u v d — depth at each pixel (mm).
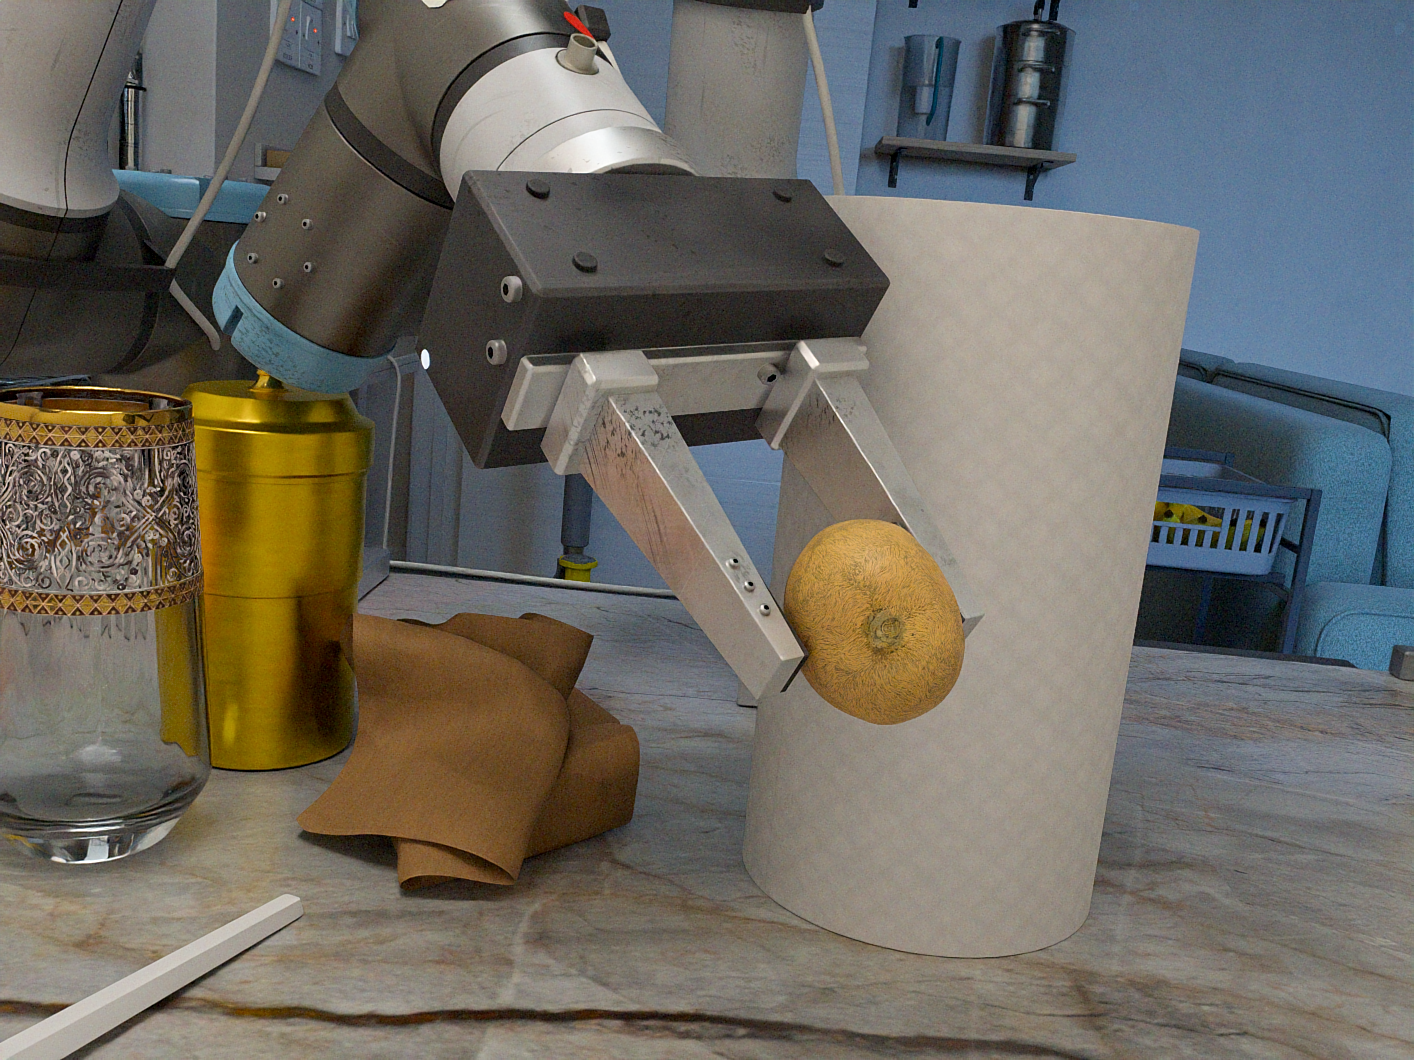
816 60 587
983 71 3103
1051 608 404
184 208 651
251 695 507
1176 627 2029
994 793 414
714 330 349
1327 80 3074
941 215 384
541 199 334
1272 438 1733
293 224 442
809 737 432
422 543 3244
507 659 482
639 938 418
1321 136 3099
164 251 636
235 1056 341
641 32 2942
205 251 657
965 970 418
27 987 362
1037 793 418
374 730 490
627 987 390
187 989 368
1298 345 3196
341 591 522
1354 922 476
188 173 1635
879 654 286
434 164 409
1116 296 387
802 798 436
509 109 374
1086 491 399
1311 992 424
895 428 399
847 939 430
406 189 430
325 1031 355
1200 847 529
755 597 298
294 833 467
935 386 392
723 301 342
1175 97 3096
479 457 345
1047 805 421
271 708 511
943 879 419
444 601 778
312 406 499
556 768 459
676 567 313
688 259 340
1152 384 405
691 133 614
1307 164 3113
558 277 315
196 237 655
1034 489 394
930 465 396
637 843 485
